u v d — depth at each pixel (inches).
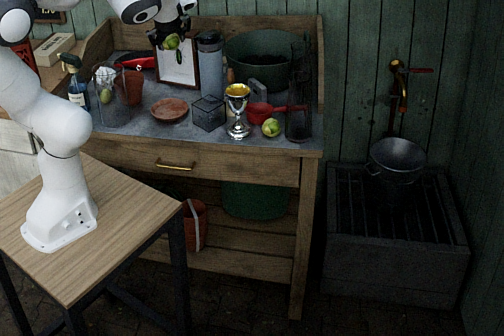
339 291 59.85
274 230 66.01
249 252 63.74
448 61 58.39
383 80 63.80
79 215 45.04
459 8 55.44
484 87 51.19
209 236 68.08
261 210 67.08
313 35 65.66
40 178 55.45
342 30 64.24
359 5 61.83
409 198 57.46
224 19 71.23
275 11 67.95
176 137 55.09
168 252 66.83
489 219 46.67
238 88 52.82
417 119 63.25
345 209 71.24
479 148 51.72
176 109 60.50
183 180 81.98
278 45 66.23
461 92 58.86
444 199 58.02
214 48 57.21
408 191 56.46
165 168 55.78
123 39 80.74
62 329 65.35
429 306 53.99
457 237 51.60
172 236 48.15
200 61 58.90
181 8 47.99
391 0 59.48
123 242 43.33
